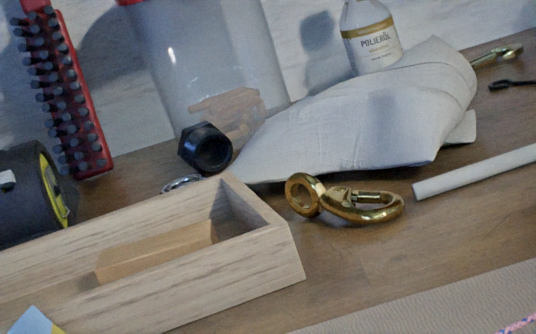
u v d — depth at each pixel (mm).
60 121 1019
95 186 1007
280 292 644
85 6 1070
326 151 804
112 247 769
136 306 631
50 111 1002
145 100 1094
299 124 811
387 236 678
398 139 762
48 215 807
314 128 807
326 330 573
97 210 928
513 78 936
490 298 553
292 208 755
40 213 805
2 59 1076
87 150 1031
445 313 552
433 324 544
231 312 637
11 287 759
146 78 1089
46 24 1027
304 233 726
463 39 1099
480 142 798
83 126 1031
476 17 1095
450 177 716
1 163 815
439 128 754
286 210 782
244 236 640
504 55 984
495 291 559
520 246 605
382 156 773
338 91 811
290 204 754
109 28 1076
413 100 764
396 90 771
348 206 709
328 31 1089
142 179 982
